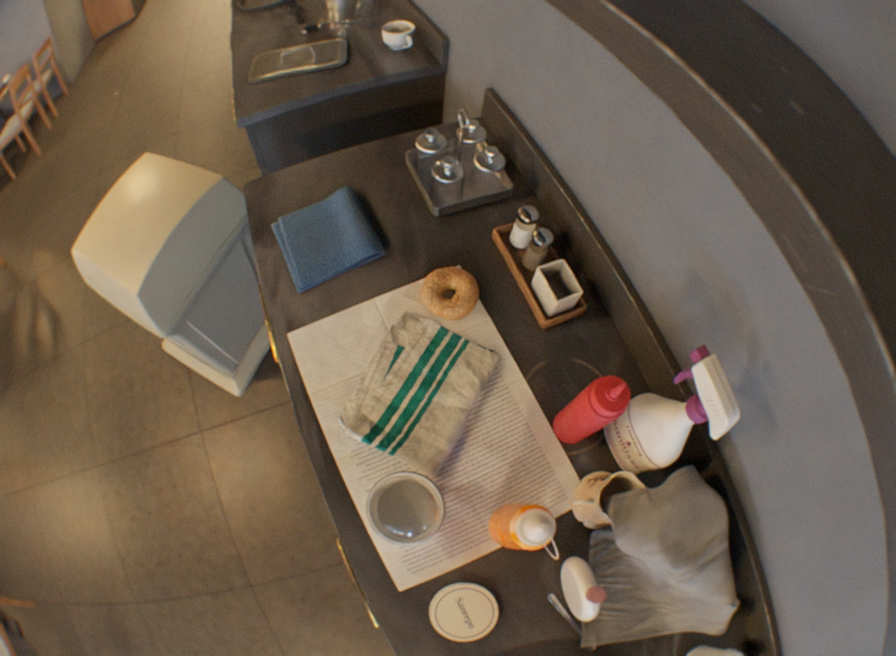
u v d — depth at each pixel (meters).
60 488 1.238
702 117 0.167
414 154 0.831
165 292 0.949
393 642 0.498
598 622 0.518
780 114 0.157
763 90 0.165
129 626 1.042
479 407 0.650
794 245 0.145
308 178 0.811
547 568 0.556
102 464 1.330
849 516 0.308
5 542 0.991
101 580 1.106
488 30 0.750
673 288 0.572
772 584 0.452
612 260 0.677
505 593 0.539
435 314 0.707
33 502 1.165
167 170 0.997
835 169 0.146
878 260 0.124
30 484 1.199
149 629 1.063
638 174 0.555
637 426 0.539
